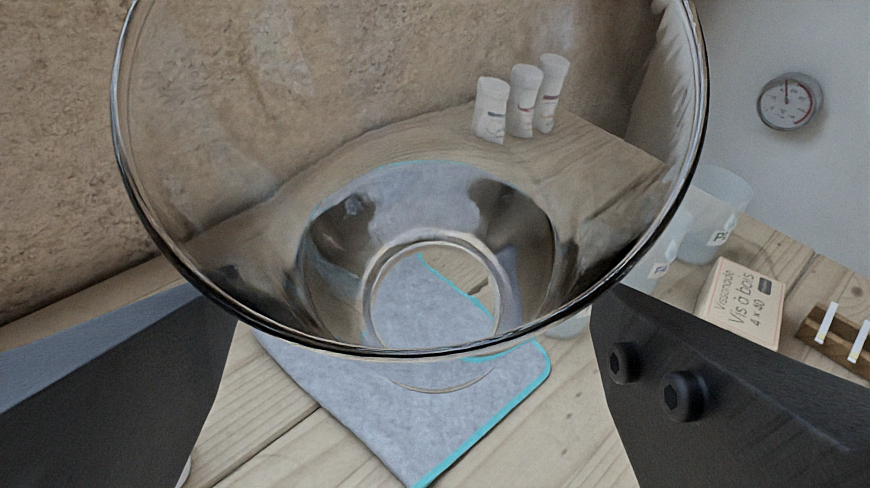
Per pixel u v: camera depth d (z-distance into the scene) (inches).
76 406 2.62
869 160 31.45
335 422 18.23
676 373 2.98
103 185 20.00
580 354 21.61
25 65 16.56
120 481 2.98
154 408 3.23
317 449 17.51
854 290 26.65
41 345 2.84
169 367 3.34
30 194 18.33
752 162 34.34
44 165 18.17
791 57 31.18
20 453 2.33
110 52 18.05
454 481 17.40
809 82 30.26
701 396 2.90
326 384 18.64
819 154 32.22
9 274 18.76
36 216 18.75
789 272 26.89
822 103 31.11
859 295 26.44
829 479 2.20
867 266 35.24
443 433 18.07
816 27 29.95
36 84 16.99
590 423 19.53
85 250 20.30
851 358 22.24
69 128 18.16
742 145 34.43
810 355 23.28
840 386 2.62
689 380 2.94
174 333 3.36
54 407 2.49
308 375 18.86
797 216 34.38
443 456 17.64
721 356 2.91
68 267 20.16
